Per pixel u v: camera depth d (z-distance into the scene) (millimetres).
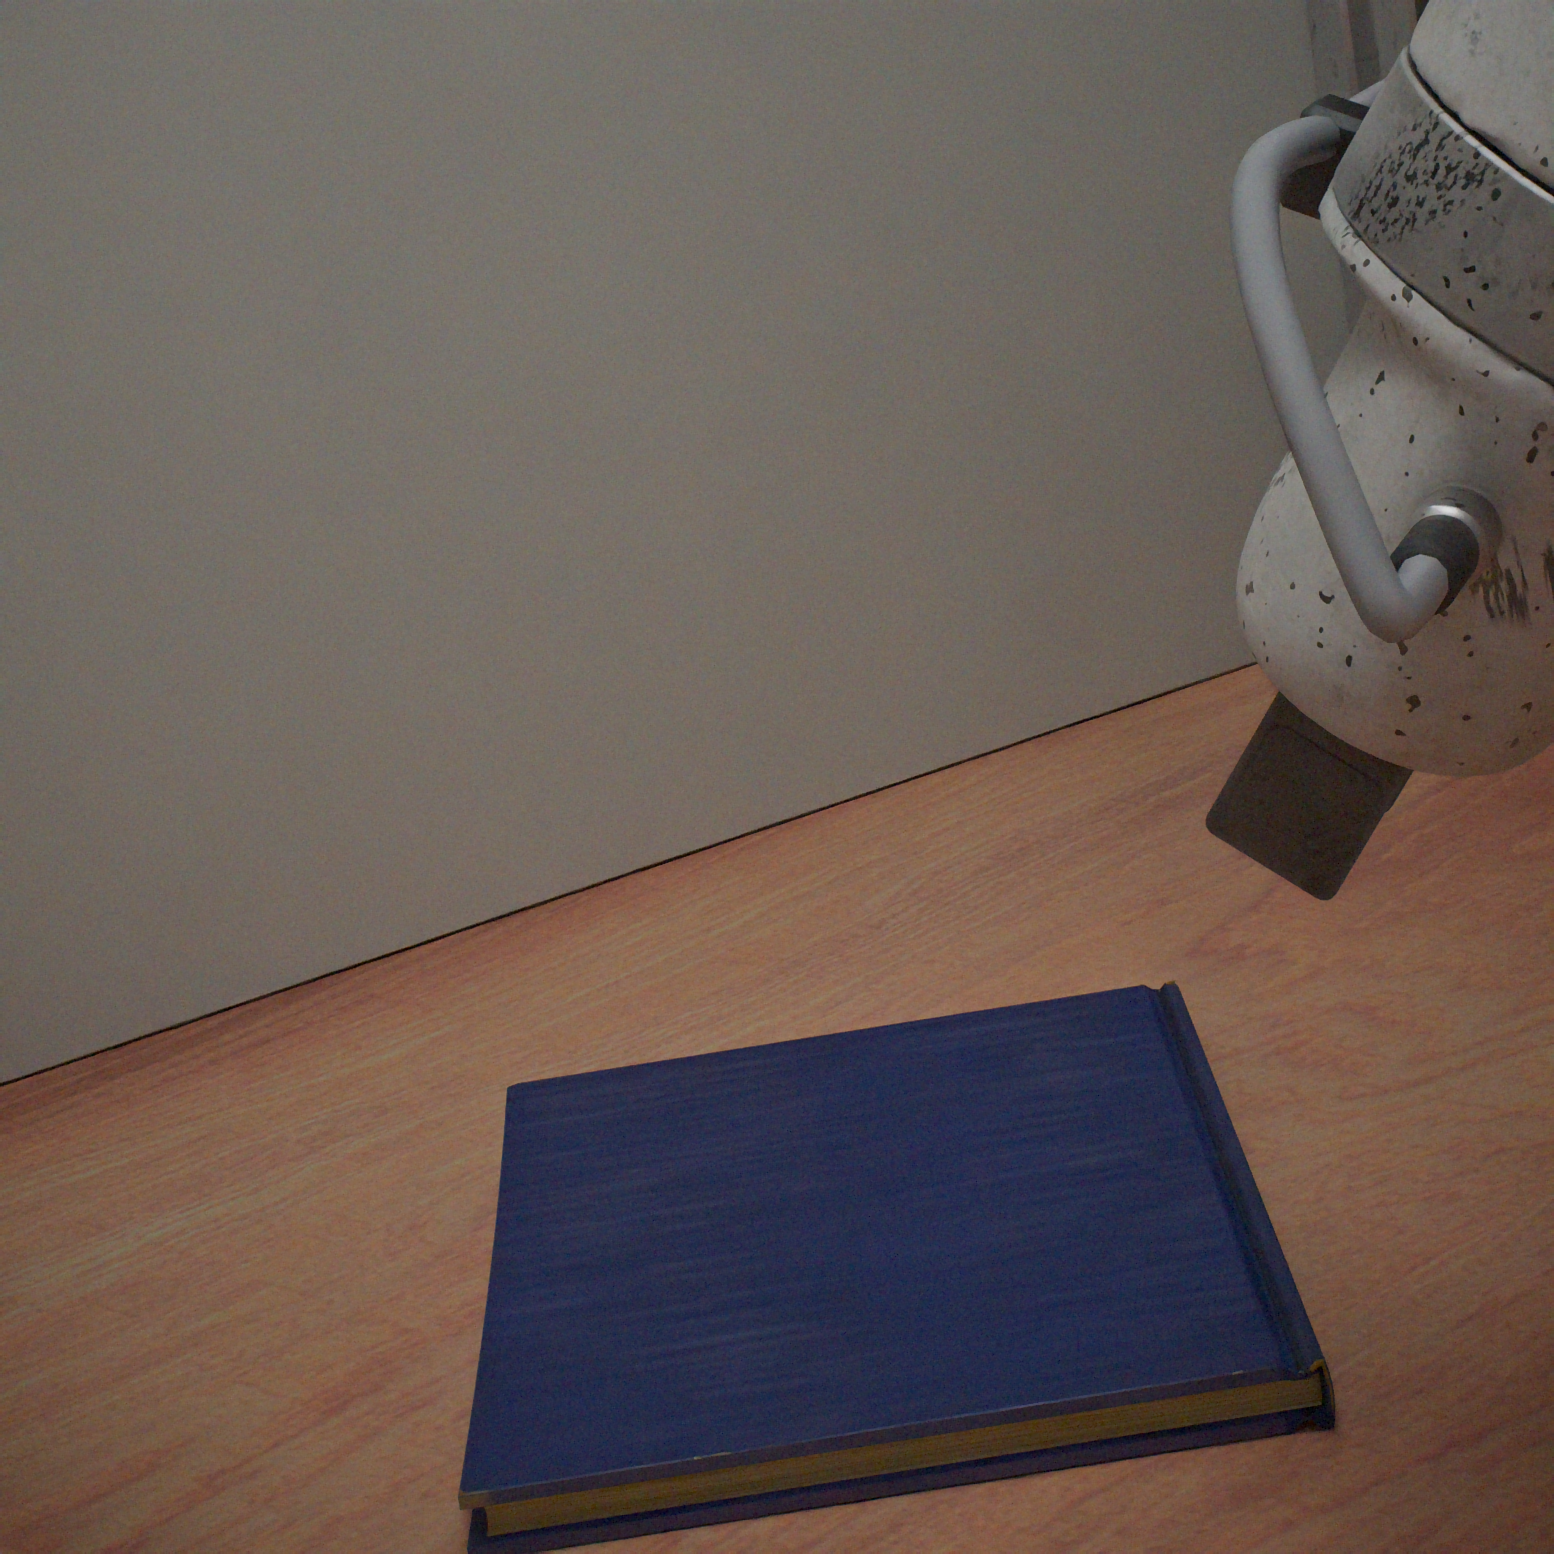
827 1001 873
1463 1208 709
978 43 1031
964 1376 644
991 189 1037
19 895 901
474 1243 765
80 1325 755
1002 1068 781
